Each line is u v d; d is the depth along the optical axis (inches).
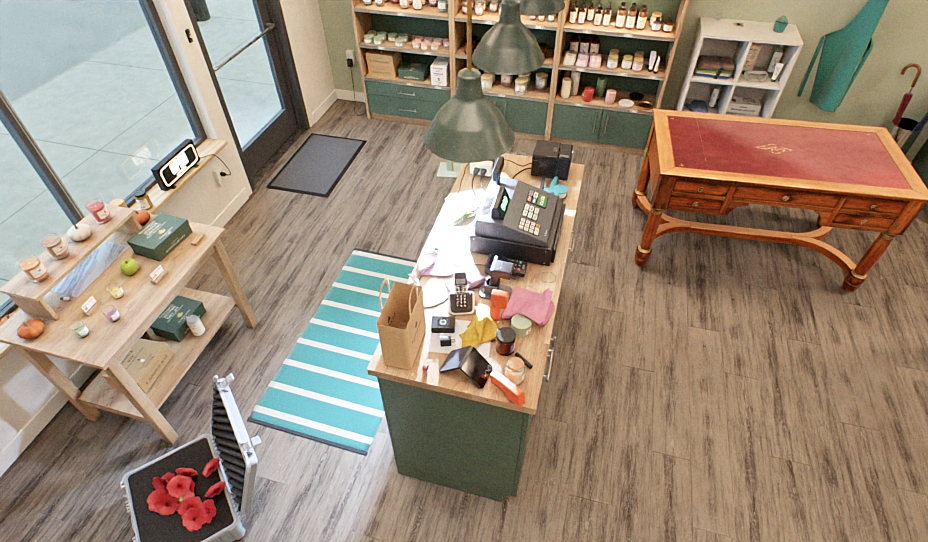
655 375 118.97
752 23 152.08
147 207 126.07
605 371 119.91
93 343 90.08
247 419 112.61
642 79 172.76
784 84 150.22
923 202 113.74
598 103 171.40
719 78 155.02
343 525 97.53
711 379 118.03
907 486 100.91
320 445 108.52
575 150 182.30
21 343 90.30
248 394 117.12
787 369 119.54
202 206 147.42
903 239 148.72
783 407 112.94
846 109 162.67
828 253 138.51
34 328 90.12
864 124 164.21
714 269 141.72
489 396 74.68
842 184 116.44
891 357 121.34
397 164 178.04
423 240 151.47
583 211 159.43
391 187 169.17
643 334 127.01
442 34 180.69
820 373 118.67
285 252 148.83
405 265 144.26
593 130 174.94
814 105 164.38
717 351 123.25
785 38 144.59
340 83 205.67
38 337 91.15
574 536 95.61
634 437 108.71
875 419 110.67
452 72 176.08
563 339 126.34
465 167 113.32
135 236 104.02
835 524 96.34
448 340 79.68
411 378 76.94
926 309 131.02
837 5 145.25
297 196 166.62
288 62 176.50
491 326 82.05
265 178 173.56
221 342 127.21
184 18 129.22
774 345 124.19
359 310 133.33
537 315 82.40
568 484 102.18
